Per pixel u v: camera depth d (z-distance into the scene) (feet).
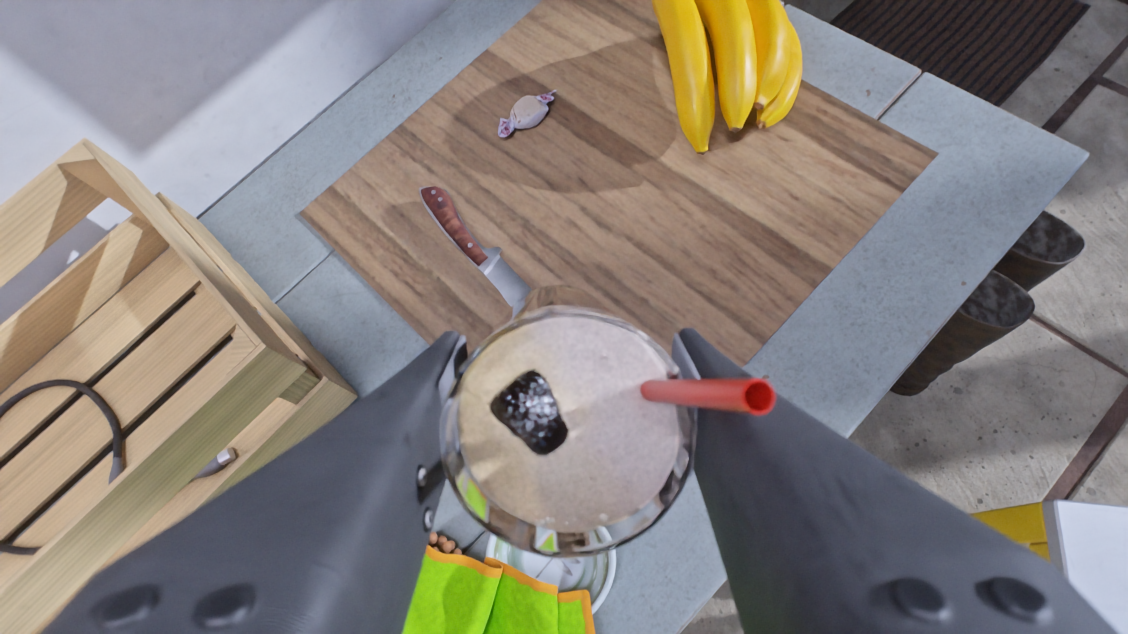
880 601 0.170
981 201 1.615
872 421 3.759
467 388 0.335
